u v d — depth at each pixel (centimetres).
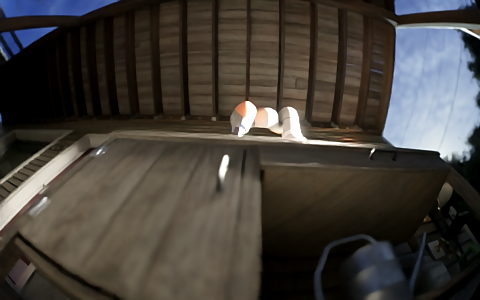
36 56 258.1
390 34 176.6
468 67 271.1
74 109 307.4
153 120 272.0
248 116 119.9
